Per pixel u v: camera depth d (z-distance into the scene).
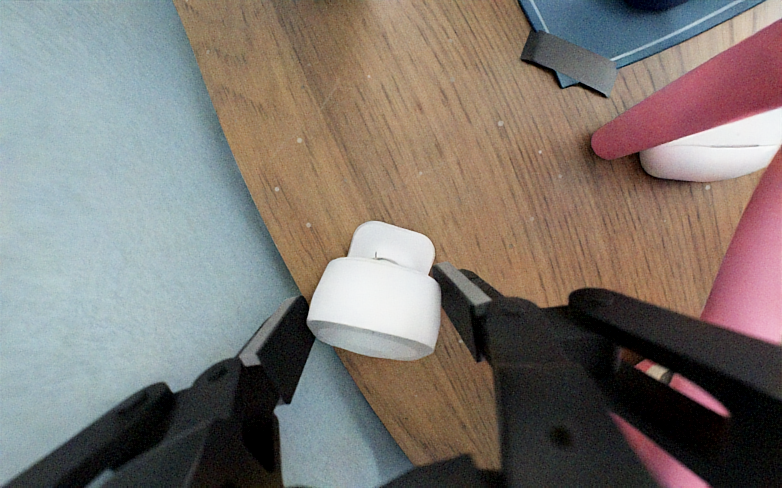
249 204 0.153
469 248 0.111
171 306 0.078
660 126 0.059
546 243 0.106
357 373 0.133
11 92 0.058
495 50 0.092
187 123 0.120
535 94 0.094
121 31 0.094
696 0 0.077
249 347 0.053
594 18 0.082
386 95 0.102
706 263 0.097
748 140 0.069
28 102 0.059
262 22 0.101
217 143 0.142
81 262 0.056
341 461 0.119
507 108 0.097
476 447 0.136
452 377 0.126
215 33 0.104
